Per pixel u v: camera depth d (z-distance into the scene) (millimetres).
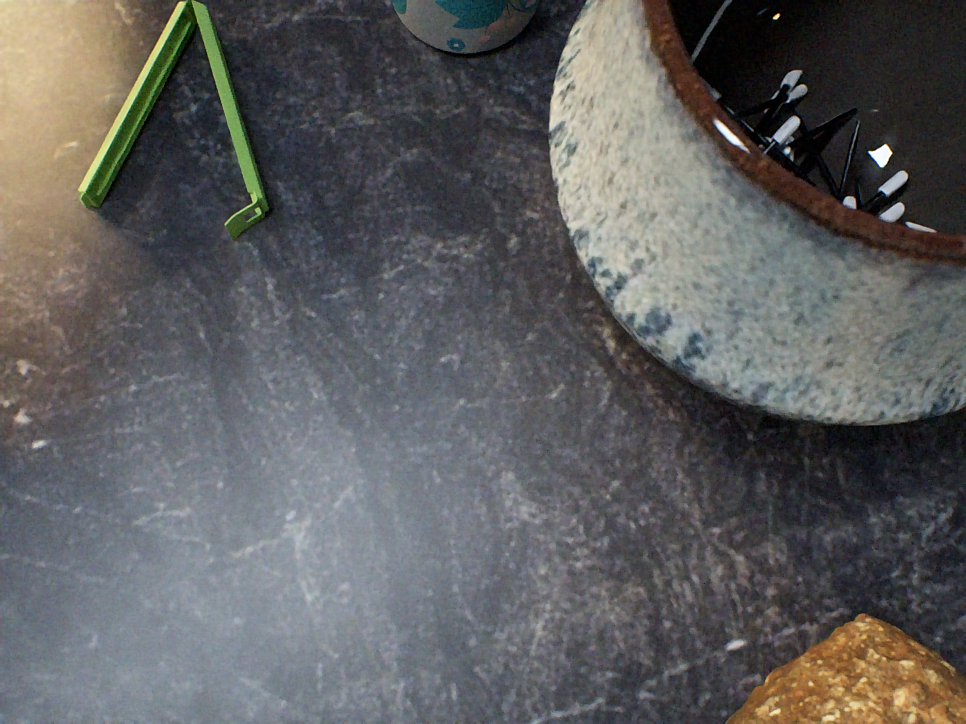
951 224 458
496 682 430
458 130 495
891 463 455
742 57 474
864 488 452
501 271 477
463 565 442
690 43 462
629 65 315
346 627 435
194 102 497
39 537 444
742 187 287
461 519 447
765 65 477
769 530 447
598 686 430
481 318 471
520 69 503
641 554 444
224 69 486
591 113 355
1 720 425
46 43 505
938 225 462
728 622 437
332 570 441
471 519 447
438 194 486
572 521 448
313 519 447
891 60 466
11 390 460
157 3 511
